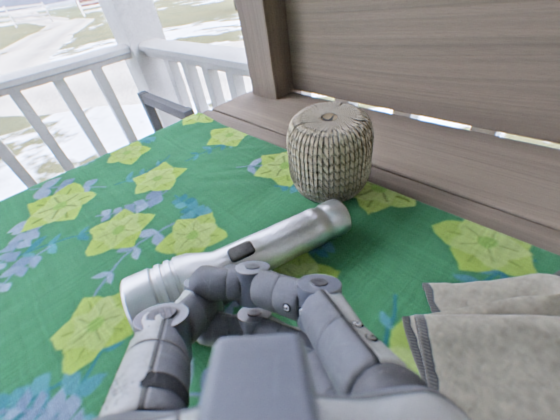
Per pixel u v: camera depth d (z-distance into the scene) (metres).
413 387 0.057
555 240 0.213
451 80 0.330
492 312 0.165
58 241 0.286
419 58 0.341
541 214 0.233
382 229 0.241
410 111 0.382
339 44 0.404
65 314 0.220
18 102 0.901
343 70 0.421
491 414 0.135
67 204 0.334
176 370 0.087
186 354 0.098
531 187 0.257
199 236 0.264
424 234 0.231
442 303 0.181
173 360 0.089
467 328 0.154
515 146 0.305
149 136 0.436
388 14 0.340
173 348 0.094
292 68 0.488
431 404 0.052
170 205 0.305
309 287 0.110
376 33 0.361
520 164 0.282
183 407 0.079
